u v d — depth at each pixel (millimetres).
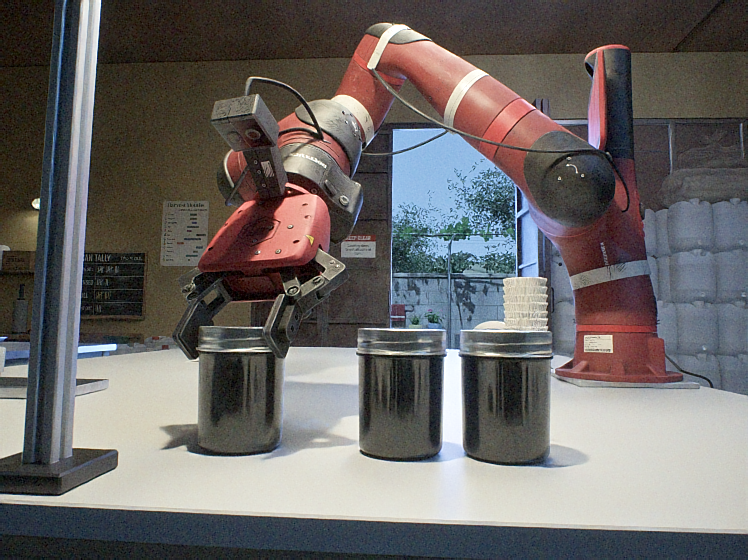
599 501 291
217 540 268
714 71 4331
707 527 254
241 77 4611
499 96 797
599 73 859
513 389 366
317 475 335
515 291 836
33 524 276
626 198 913
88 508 274
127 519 272
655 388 829
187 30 4168
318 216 461
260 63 4610
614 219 912
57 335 315
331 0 3757
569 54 4427
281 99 4567
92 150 4648
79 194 335
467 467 359
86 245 4574
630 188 917
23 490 288
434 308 7569
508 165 803
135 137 4630
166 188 4569
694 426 514
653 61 4373
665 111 4330
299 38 4271
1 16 3981
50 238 324
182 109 4623
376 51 879
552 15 3896
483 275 7541
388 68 887
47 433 310
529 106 797
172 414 543
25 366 1048
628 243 903
